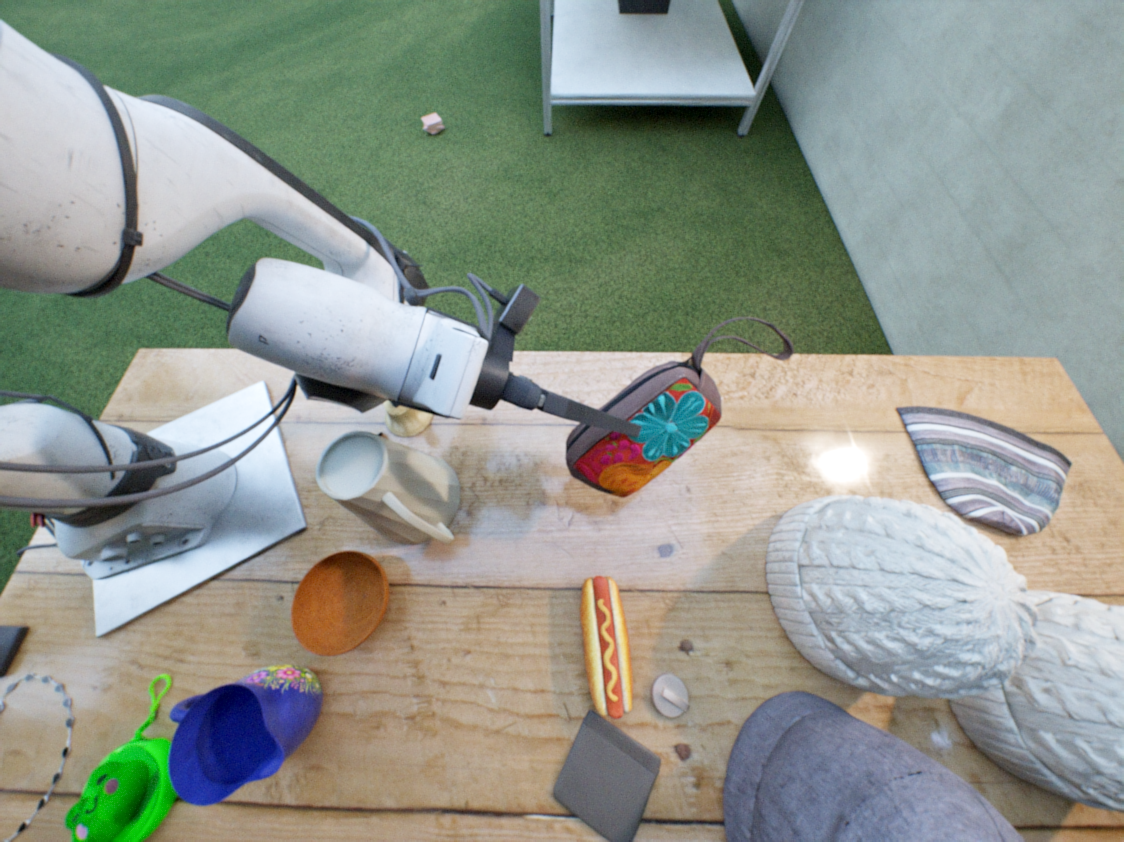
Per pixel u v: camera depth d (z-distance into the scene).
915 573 0.339
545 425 0.606
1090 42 0.974
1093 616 0.380
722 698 0.450
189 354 0.673
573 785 0.411
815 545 0.435
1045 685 0.366
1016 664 0.302
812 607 0.420
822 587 0.410
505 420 0.610
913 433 0.584
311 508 0.553
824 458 0.577
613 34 2.370
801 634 0.446
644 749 0.426
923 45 1.445
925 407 0.601
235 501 0.550
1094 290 0.975
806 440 0.590
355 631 0.468
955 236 1.334
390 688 0.459
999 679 0.314
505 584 0.507
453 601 0.499
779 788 0.336
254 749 0.411
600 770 0.417
